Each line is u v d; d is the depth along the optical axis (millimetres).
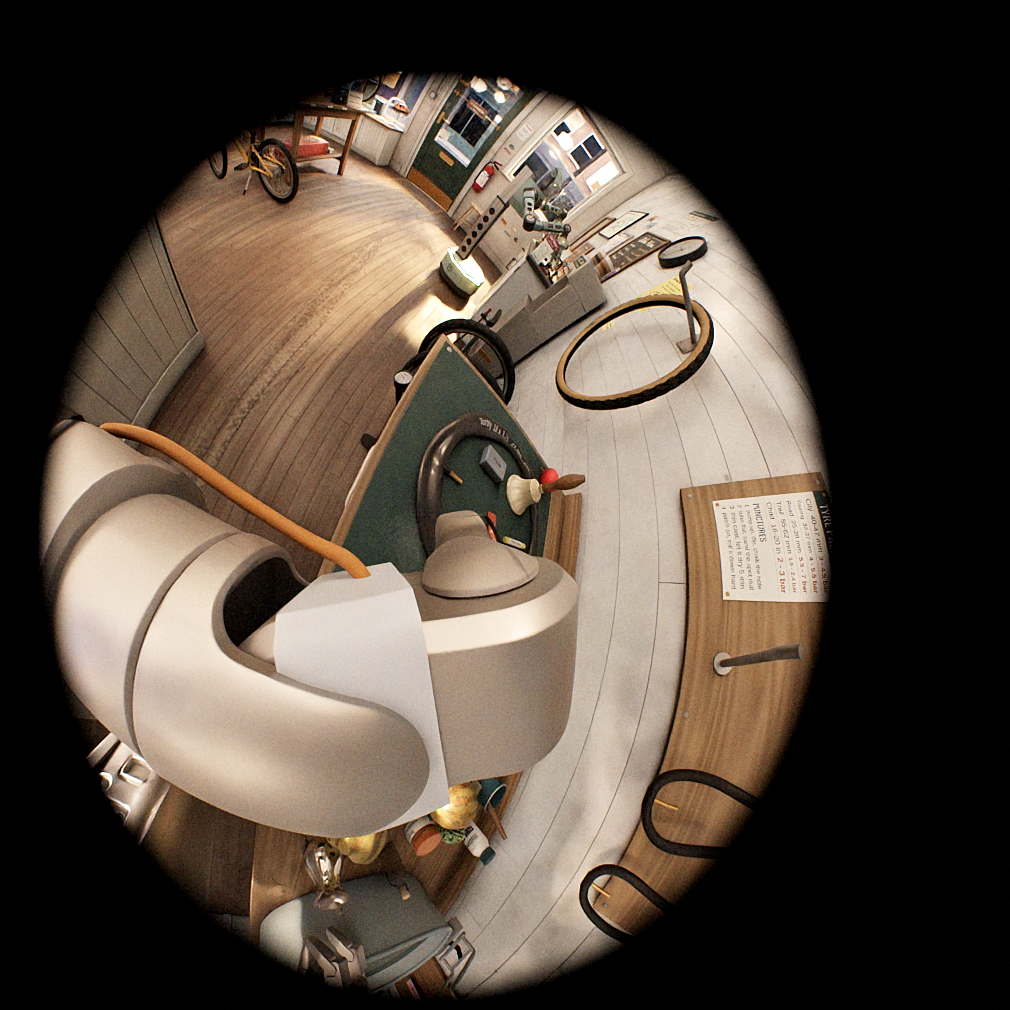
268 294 701
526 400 1061
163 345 316
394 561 270
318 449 955
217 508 665
